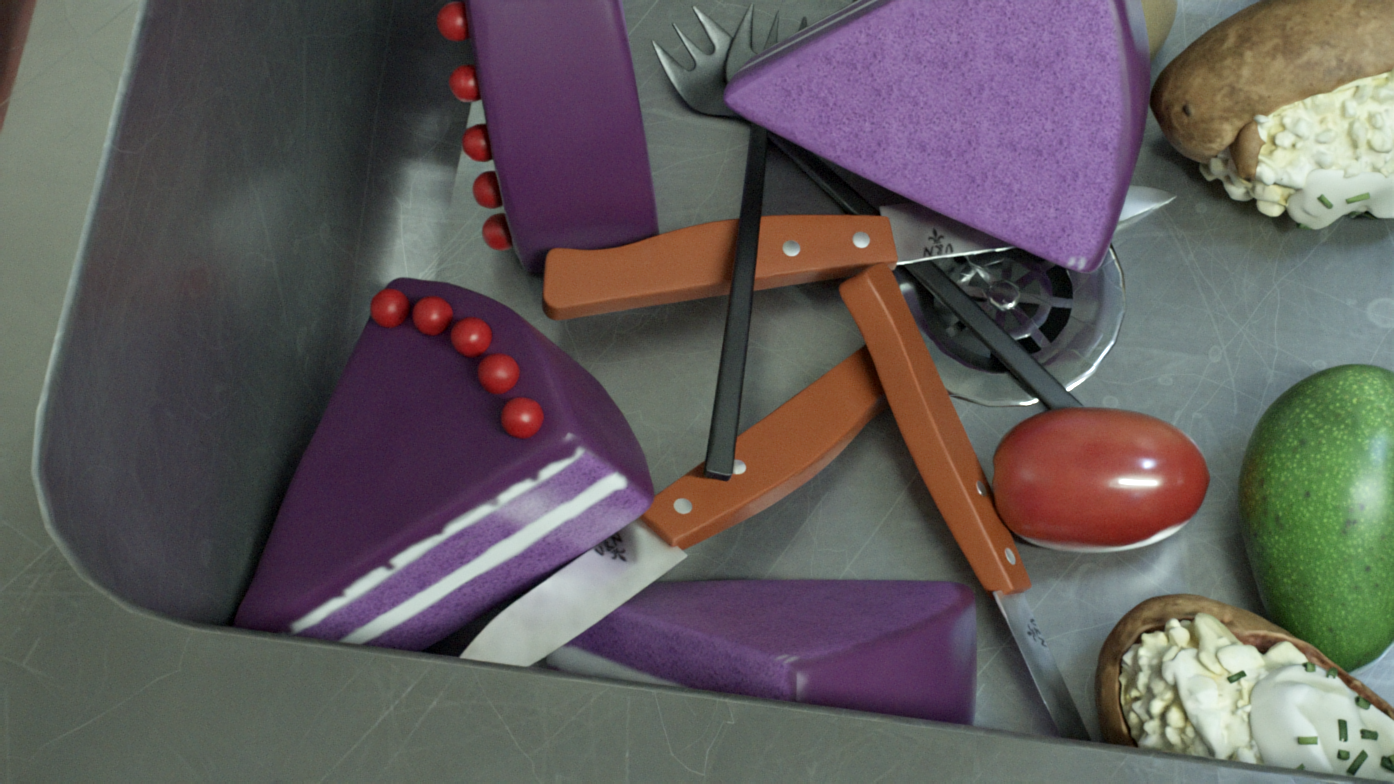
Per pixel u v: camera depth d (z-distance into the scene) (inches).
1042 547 45.08
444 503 41.90
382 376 43.85
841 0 48.19
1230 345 46.16
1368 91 44.78
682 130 47.43
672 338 46.25
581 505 42.23
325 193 45.65
